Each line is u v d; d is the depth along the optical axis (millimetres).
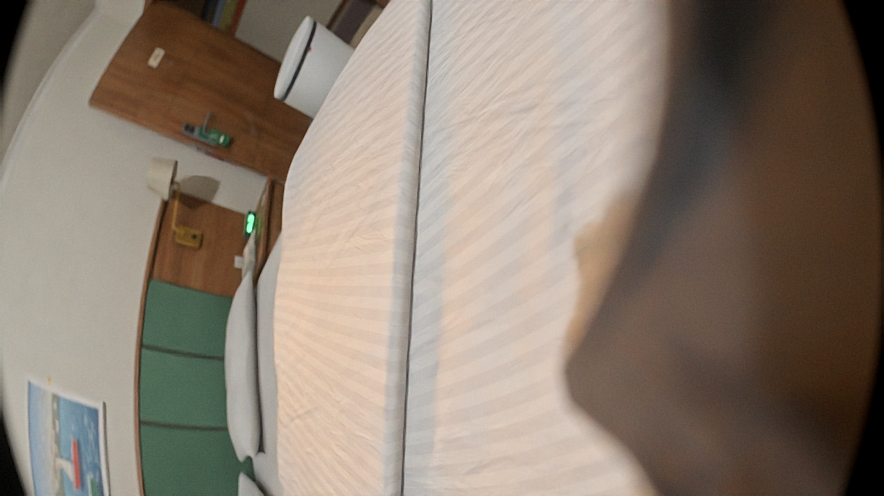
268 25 2746
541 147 251
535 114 260
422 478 281
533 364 224
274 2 2551
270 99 1810
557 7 254
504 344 247
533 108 263
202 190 1328
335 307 403
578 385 56
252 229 1422
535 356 224
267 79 1822
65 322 367
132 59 808
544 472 196
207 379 993
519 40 287
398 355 309
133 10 811
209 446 867
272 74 1876
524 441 215
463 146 322
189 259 1126
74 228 493
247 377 875
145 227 936
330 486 353
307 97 1024
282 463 480
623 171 193
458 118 336
